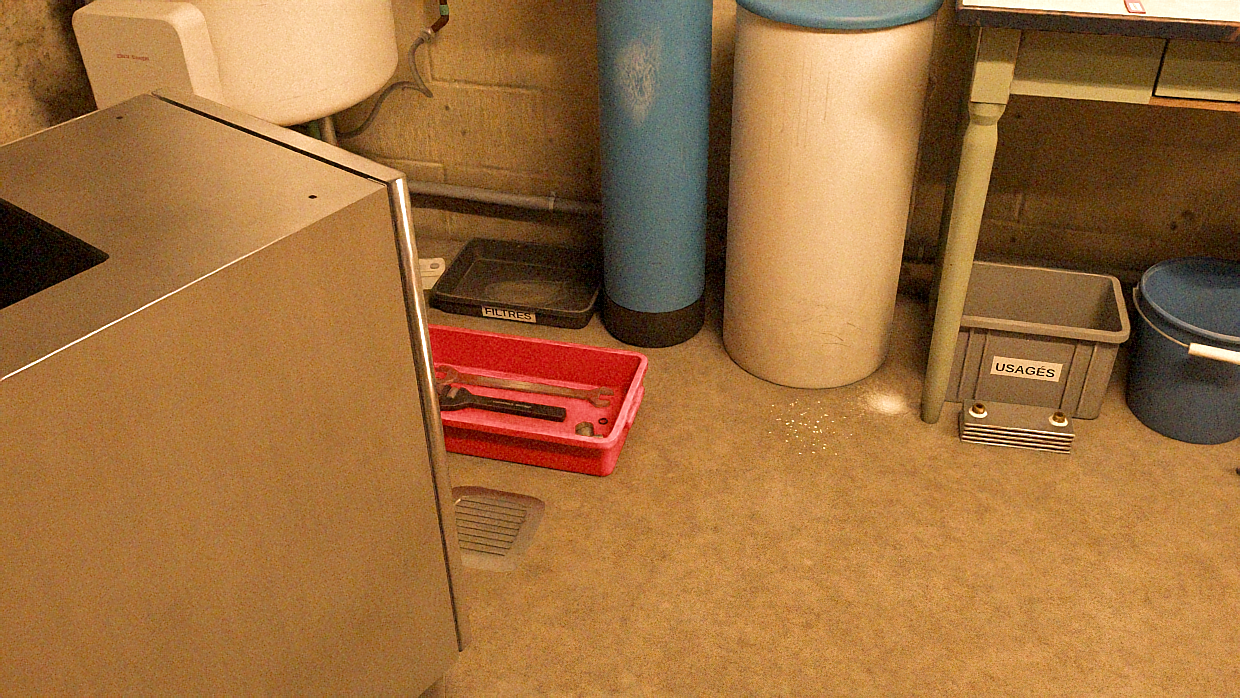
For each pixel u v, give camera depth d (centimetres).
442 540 139.5
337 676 130.8
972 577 177.5
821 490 194.7
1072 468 198.0
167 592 105.3
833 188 192.9
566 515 190.9
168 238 102.3
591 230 257.3
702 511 191.0
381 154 260.5
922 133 221.4
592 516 190.6
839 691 160.2
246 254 99.7
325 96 202.7
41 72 206.8
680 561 181.6
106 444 94.3
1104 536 184.2
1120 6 158.3
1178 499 191.0
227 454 105.5
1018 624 169.5
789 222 198.8
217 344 100.1
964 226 183.8
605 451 195.2
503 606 174.6
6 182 112.5
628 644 168.0
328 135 211.1
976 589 175.4
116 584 100.2
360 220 108.9
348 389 115.7
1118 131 213.8
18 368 86.0
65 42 211.1
